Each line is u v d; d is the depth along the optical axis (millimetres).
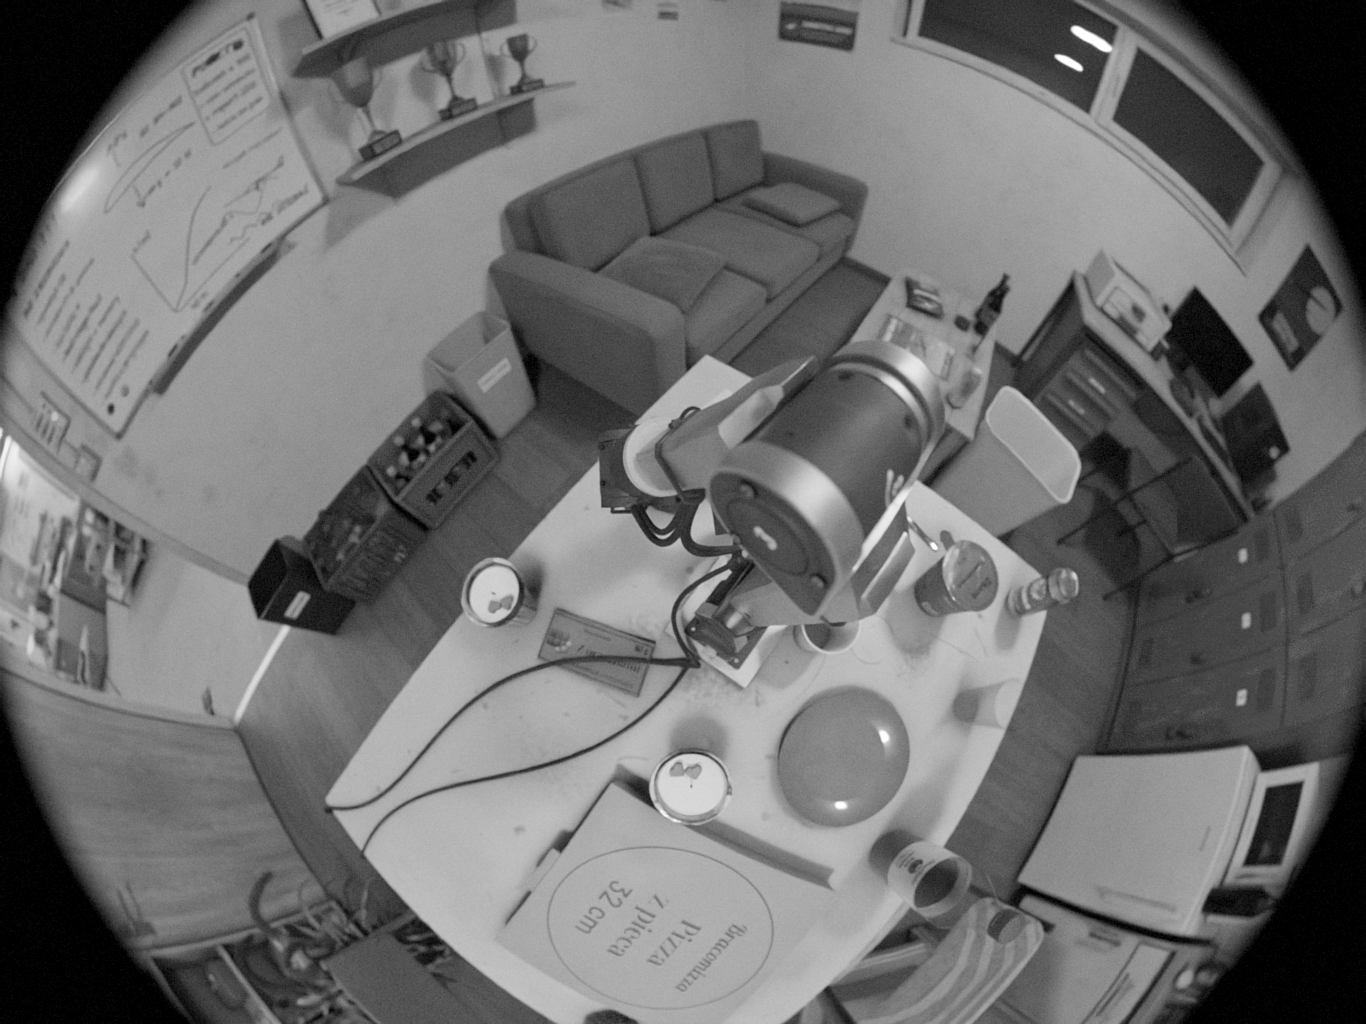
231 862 413
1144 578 1112
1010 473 990
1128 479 978
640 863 369
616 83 1001
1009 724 1046
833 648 471
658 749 469
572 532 596
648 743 473
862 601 173
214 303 442
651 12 774
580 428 1579
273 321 672
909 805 416
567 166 1177
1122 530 1335
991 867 811
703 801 373
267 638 1181
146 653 997
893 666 503
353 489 1227
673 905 343
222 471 708
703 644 494
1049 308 1389
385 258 884
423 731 466
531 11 540
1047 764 952
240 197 358
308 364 855
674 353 1107
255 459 815
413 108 591
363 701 1115
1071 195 874
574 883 353
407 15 275
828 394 137
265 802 819
